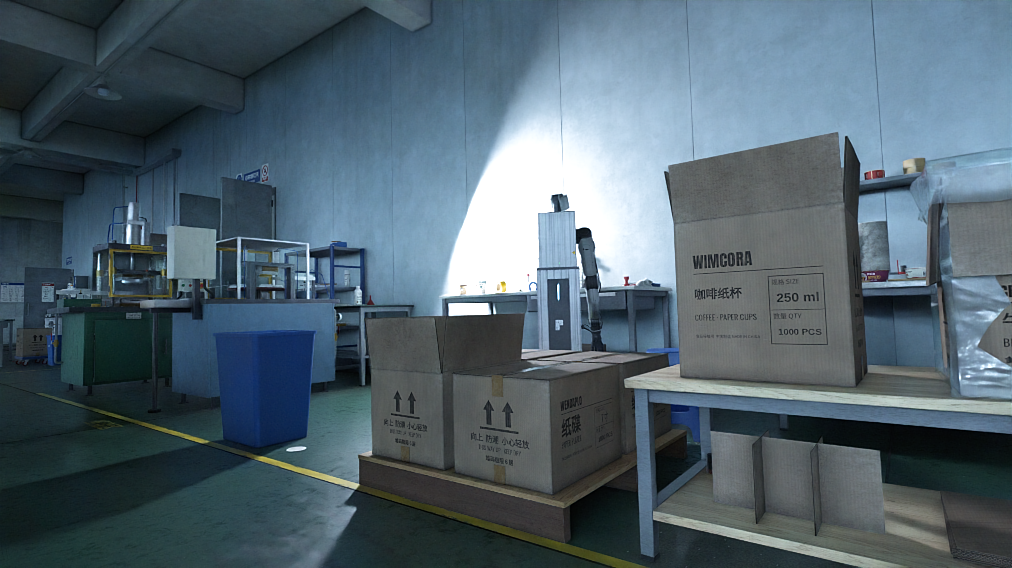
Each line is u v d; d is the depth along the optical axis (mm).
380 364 2144
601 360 2203
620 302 3508
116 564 1509
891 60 3219
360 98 6451
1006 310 1047
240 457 2636
